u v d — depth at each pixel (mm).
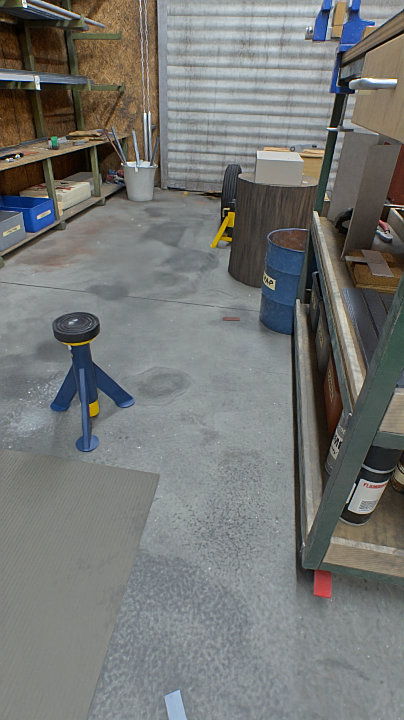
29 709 578
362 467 584
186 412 1133
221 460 989
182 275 1971
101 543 795
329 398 859
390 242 993
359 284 736
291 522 851
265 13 2850
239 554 788
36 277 1897
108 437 1042
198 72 3131
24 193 2657
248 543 808
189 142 3436
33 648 642
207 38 2996
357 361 512
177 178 3618
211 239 2467
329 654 650
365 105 568
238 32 2948
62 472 940
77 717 572
